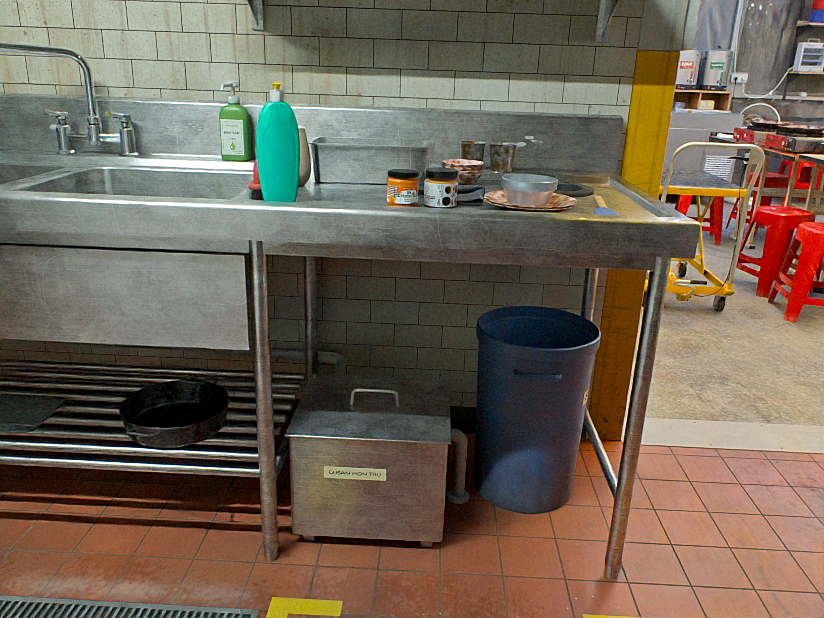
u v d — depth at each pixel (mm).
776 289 3601
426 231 1325
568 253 1329
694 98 6517
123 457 2058
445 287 2096
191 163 1898
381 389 1735
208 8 1857
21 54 1915
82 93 1945
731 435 2304
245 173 1848
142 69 1916
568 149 1915
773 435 2314
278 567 1631
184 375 2231
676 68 1862
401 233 1328
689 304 3636
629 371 2165
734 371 2819
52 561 1624
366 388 1736
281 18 1858
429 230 1324
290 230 1335
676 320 3389
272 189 1412
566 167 1931
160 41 1890
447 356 2172
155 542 1701
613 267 1379
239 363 2209
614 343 2136
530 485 1826
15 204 1339
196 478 1967
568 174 1877
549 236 1319
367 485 1640
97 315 1441
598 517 1857
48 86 1942
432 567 1649
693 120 6156
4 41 1906
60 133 1901
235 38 1880
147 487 1918
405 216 1317
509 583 1606
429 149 1696
